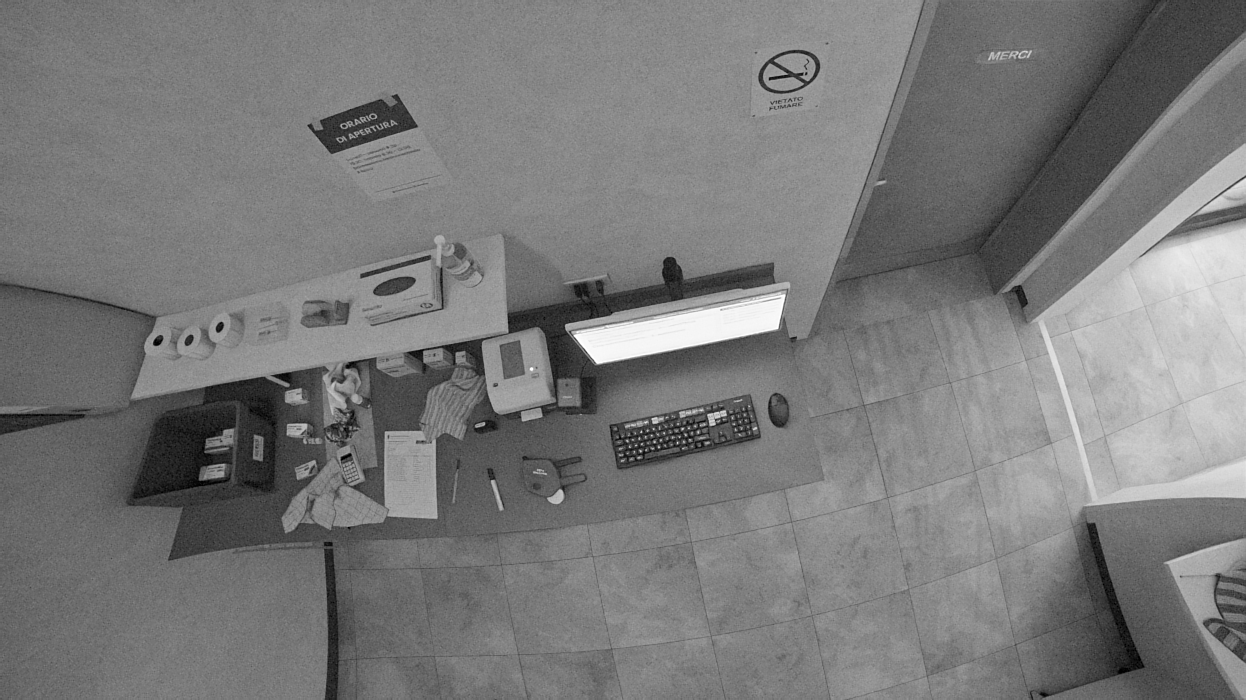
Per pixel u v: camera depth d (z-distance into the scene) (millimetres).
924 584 2249
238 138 860
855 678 2085
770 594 2280
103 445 1448
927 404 2602
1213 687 1669
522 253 1517
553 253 1552
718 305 1396
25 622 1297
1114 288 2787
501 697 2077
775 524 2414
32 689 1306
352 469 1657
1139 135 1544
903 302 2822
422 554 2369
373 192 1130
